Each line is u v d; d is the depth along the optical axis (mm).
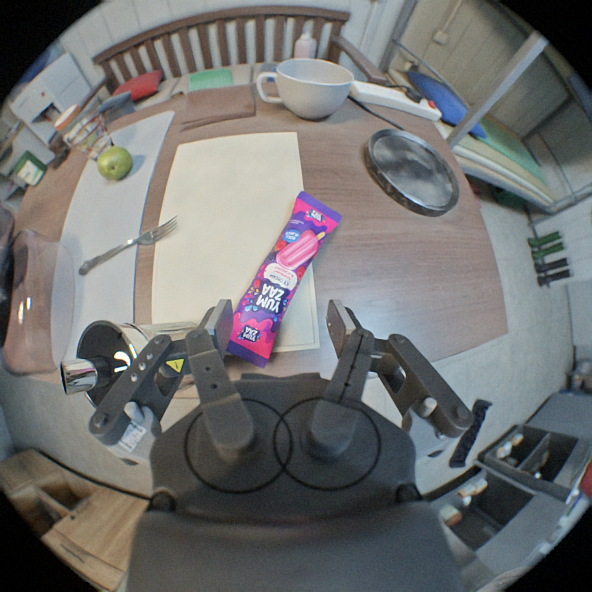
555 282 1082
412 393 74
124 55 344
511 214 1249
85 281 201
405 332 238
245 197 243
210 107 261
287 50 667
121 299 206
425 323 243
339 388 62
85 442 643
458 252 268
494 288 268
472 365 962
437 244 264
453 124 621
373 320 236
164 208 231
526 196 798
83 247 207
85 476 569
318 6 351
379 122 301
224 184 244
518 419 945
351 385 63
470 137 664
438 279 255
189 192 238
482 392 944
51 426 591
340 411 52
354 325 115
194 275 222
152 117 256
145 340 109
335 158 270
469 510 649
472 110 392
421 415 62
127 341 90
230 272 227
